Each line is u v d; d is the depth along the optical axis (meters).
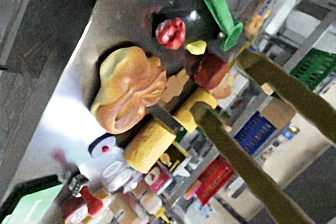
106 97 0.259
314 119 0.115
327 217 0.604
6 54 0.539
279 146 5.326
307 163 5.154
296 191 0.908
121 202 0.683
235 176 5.978
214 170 0.892
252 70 0.155
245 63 0.156
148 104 0.322
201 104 0.179
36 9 0.252
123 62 0.240
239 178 5.351
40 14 0.248
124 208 0.672
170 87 0.428
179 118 0.549
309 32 4.347
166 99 0.456
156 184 0.698
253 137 0.820
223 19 0.344
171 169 0.650
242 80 3.053
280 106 0.677
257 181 0.127
